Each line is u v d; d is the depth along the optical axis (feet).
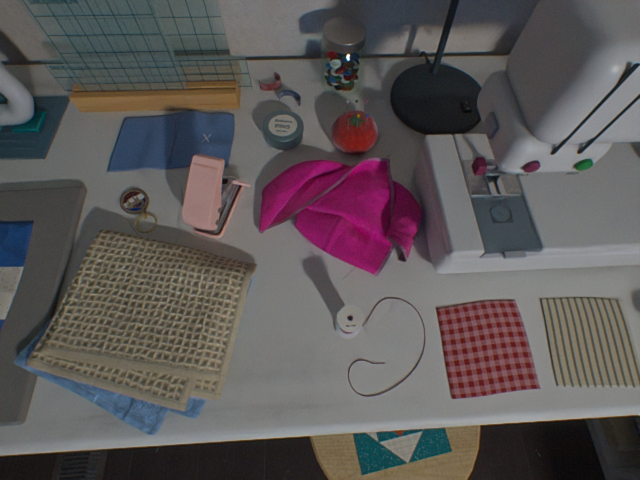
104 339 1.248
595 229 1.268
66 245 1.463
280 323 1.371
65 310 1.288
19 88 1.569
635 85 0.736
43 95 1.891
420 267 1.487
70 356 1.220
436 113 1.793
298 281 1.449
